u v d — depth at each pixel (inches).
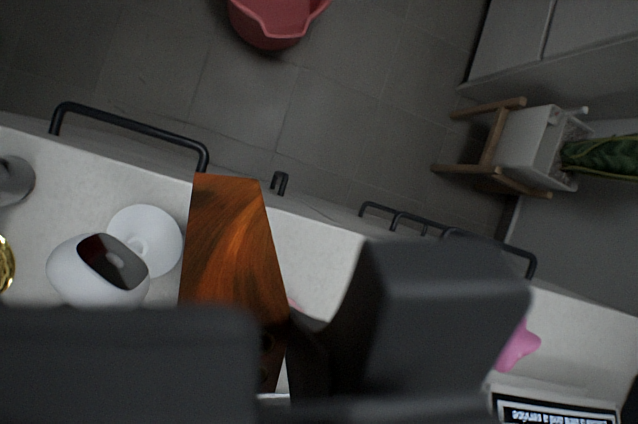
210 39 44.36
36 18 39.37
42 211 11.31
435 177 53.73
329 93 48.55
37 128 14.47
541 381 16.74
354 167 50.85
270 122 47.50
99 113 14.11
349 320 2.09
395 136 51.44
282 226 13.12
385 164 51.76
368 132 50.59
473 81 47.53
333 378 2.42
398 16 48.90
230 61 45.29
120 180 11.73
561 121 36.38
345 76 48.66
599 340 17.66
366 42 48.54
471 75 47.56
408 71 50.41
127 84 43.09
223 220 6.63
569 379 17.59
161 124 44.70
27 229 11.28
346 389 2.19
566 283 42.81
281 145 48.25
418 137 52.20
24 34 39.35
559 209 46.93
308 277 13.63
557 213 47.08
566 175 37.63
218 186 7.84
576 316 16.95
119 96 43.10
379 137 50.96
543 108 36.04
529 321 16.28
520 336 13.26
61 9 39.90
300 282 13.59
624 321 17.92
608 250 38.57
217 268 5.38
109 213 11.80
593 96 38.02
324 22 46.97
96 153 11.75
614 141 30.22
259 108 46.94
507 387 14.65
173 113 44.80
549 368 17.09
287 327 4.79
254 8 44.63
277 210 13.02
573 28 31.60
